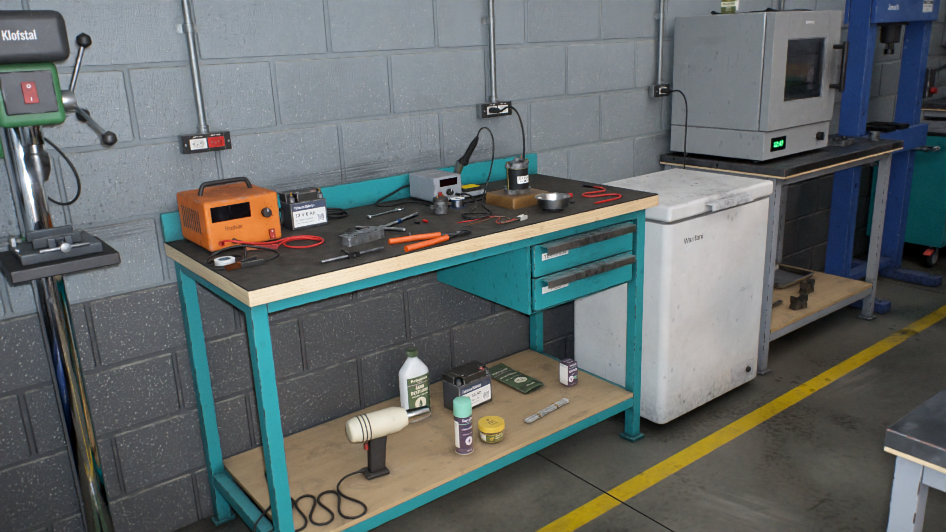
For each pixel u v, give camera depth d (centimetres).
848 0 365.4
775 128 303.0
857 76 369.4
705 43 313.1
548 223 221.2
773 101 298.2
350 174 247.1
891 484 243.3
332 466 230.8
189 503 236.0
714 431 279.4
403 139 256.8
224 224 196.9
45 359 202.3
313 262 187.5
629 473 255.1
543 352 320.7
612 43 308.6
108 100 198.9
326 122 238.5
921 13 385.0
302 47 228.3
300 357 249.6
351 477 224.6
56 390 184.4
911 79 406.2
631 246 253.7
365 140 247.9
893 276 435.1
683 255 263.5
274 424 183.7
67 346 181.6
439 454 235.1
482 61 270.3
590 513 234.7
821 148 338.3
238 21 215.2
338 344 257.5
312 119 235.1
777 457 261.0
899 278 432.7
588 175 315.6
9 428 200.3
